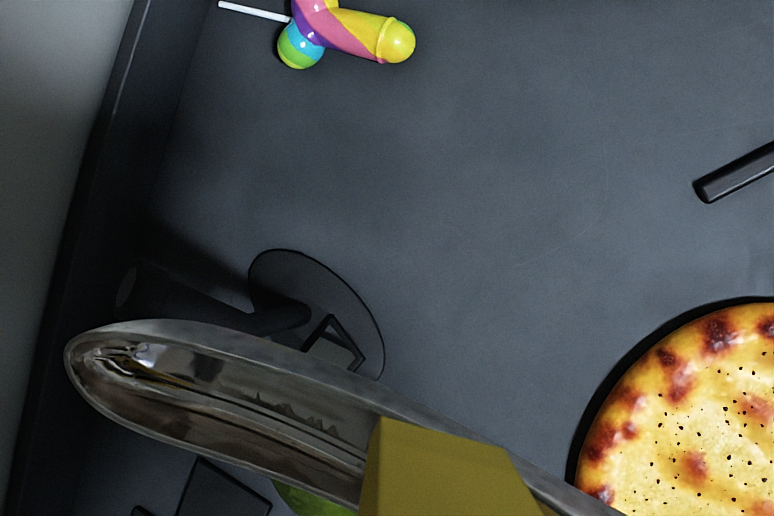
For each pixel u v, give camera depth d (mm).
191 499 470
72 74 391
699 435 358
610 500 369
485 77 403
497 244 405
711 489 360
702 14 364
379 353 424
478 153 407
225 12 455
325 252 438
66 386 462
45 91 377
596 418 379
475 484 63
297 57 413
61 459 483
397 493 57
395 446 65
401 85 419
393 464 62
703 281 370
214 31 458
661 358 361
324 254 438
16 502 455
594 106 385
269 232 450
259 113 449
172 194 472
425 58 414
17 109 363
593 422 381
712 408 358
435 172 415
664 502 368
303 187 441
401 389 426
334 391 90
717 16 361
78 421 488
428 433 70
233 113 455
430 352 420
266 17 427
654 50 373
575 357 393
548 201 395
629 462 369
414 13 415
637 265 381
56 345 439
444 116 412
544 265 397
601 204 386
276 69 444
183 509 473
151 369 99
